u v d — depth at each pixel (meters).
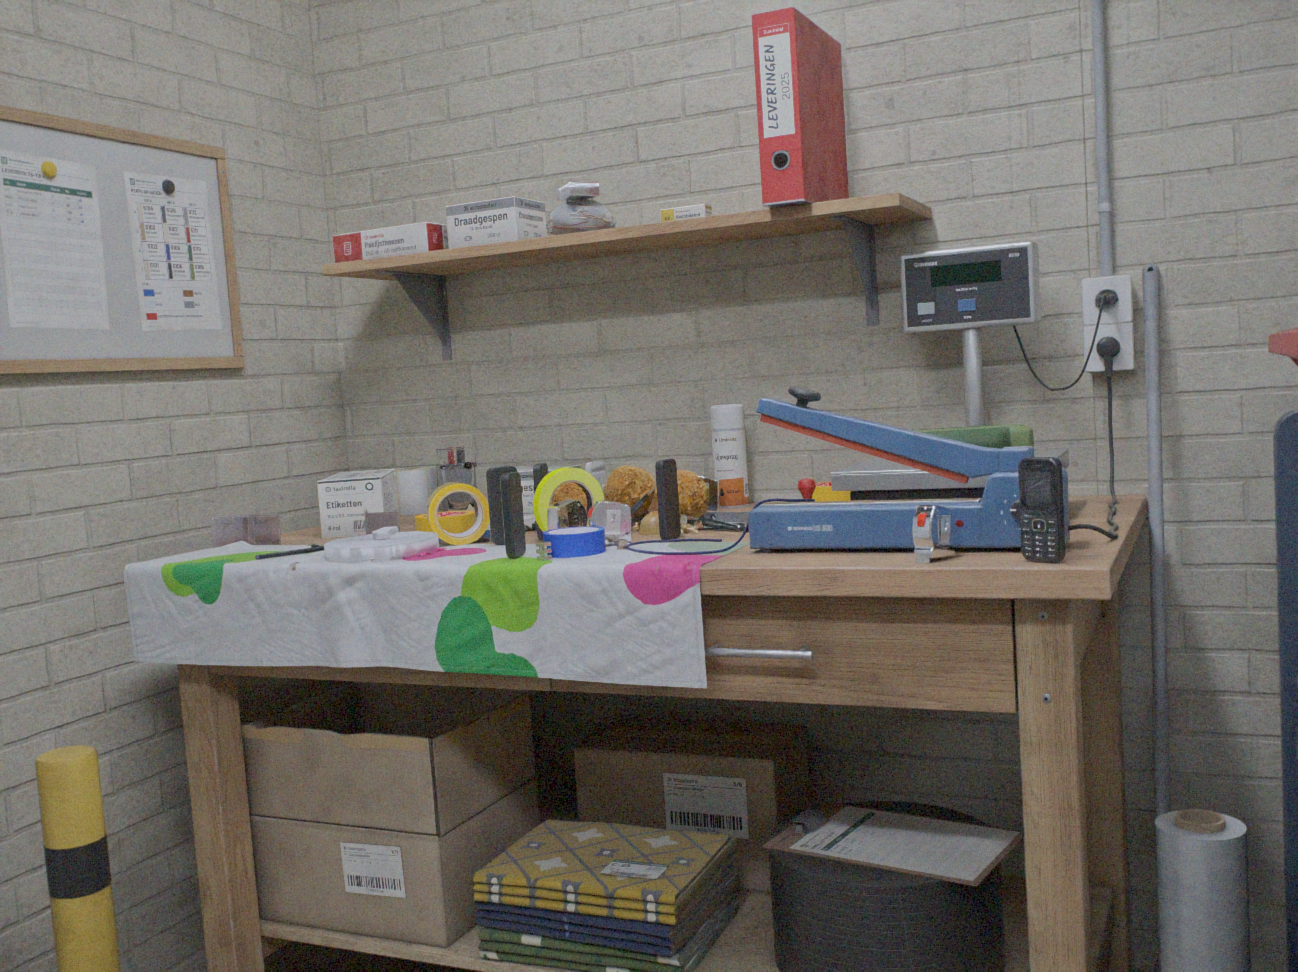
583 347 2.638
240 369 2.615
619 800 2.365
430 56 2.721
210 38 2.562
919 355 2.345
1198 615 2.188
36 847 2.140
